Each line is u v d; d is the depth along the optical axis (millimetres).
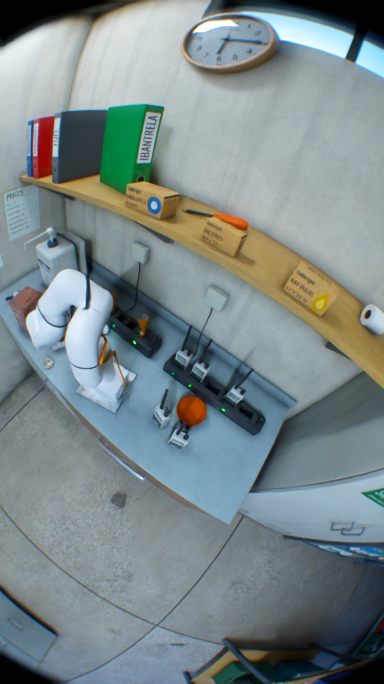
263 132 389
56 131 398
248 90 299
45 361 825
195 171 575
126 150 447
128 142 424
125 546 1112
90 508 1210
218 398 900
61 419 1512
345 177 363
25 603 480
